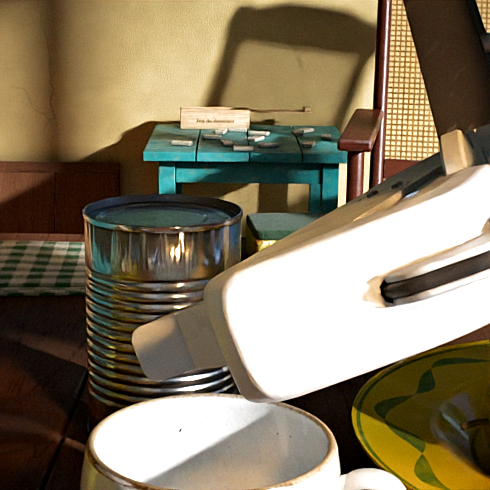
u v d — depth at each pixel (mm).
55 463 526
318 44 3111
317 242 277
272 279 279
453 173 328
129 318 513
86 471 400
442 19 340
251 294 281
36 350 680
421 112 3154
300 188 3208
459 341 709
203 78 3136
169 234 502
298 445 446
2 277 810
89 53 3121
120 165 3196
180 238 503
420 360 608
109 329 521
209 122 3020
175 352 346
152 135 2892
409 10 342
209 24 3100
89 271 528
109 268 513
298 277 277
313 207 3101
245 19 3096
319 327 277
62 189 3164
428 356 614
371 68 3126
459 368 599
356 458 536
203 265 511
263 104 3152
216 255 515
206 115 3015
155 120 3165
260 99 3149
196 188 3210
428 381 580
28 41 3114
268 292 279
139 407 444
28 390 615
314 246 276
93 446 405
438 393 565
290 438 448
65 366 654
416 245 271
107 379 528
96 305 525
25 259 862
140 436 450
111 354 522
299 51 3116
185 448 462
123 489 379
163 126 3061
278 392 283
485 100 341
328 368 278
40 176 3163
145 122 3166
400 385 573
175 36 3109
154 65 3128
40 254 880
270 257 282
